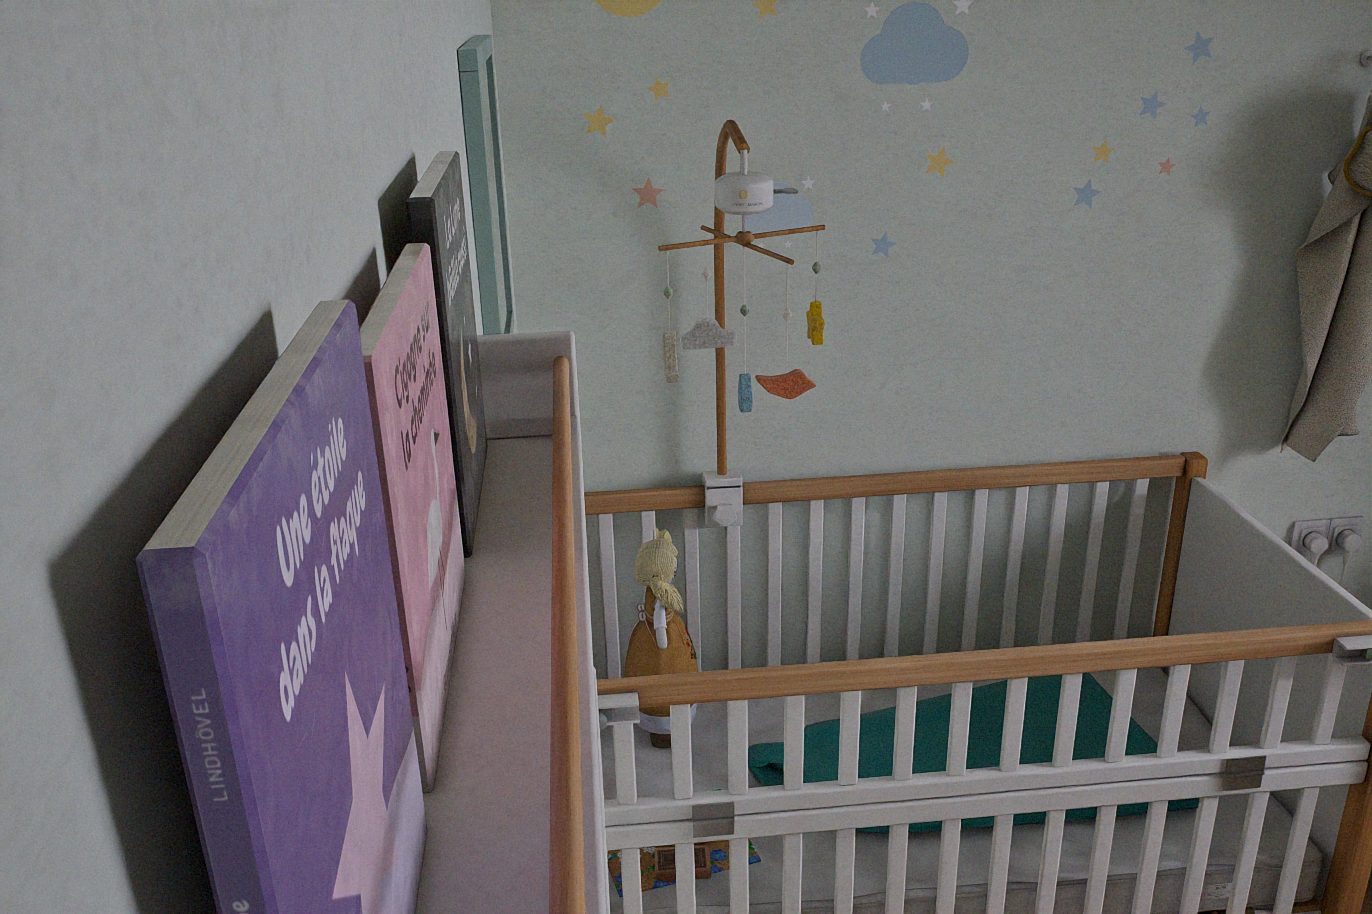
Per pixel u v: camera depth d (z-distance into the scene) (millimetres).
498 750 567
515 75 1925
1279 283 2202
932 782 1710
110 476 268
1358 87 2074
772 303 2118
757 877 1870
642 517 2204
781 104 1985
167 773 292
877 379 2194
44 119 246
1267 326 2233
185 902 299
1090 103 2037
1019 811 1746
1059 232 2121
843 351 2166
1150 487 2342
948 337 2177
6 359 223
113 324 275
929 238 2101
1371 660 1673
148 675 284
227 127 378
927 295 2141
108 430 269
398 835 441
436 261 679
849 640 2354
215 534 249
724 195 1667
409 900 456
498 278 1453
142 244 297
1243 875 1851
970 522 2331
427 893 480
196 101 348
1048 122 2042
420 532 546
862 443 2242
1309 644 1682
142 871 273
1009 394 2233
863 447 2245
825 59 1965
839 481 2210
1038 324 2185
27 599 225
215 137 365
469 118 1247
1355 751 1767
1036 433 2271
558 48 1916
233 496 265
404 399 522
